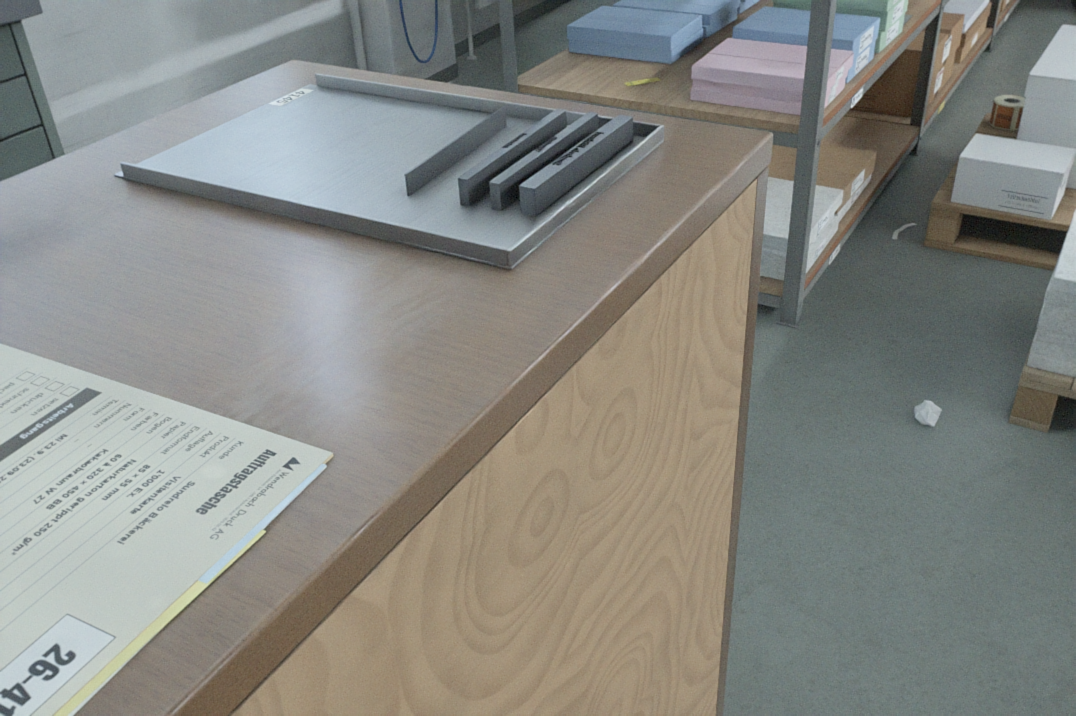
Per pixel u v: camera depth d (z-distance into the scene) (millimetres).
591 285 662
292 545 470
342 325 635
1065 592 1691
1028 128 2674
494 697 659
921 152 3272
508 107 926
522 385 582
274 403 567
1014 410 2057
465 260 700
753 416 2141
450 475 536
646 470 805
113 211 801
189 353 616
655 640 948
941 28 3353
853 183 2705
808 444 2053
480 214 756
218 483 508
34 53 2742
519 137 820
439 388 571
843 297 2532
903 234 2800
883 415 2121
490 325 626
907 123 3248
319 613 464
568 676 769
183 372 599
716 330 871
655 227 728
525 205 748
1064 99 2589
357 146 886
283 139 910
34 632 430
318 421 551
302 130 927
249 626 430
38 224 787
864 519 1862
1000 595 1693
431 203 777
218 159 877
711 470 967
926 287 2553
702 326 836
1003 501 1884
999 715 1499
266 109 981
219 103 1010
